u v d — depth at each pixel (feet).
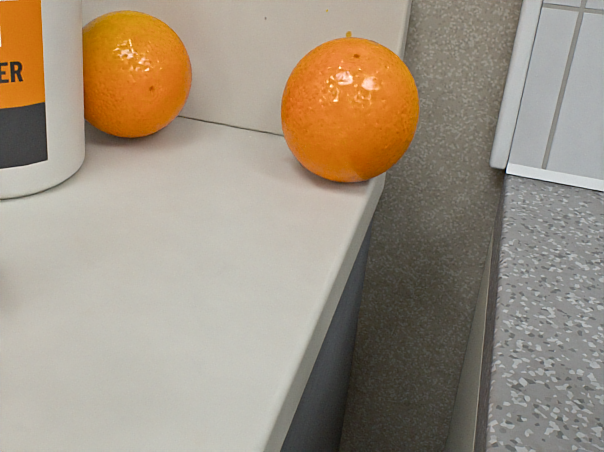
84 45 1.458
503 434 0.885
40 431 0.854
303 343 1.019
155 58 1.434
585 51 1.398
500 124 1.491
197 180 1.428
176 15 1.610
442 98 1.549
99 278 1.126
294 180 1.448
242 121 1.648
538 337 1.051
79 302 1.071
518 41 1.424
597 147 1.452
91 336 1.006
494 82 1.502
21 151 1.287
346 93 1.292
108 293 1.094
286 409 0.955
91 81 1.435
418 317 1.750
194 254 1.198
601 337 1.058
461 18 1.480
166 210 1.319
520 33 1.418
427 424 1.848
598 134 1.442
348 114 1.293
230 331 1.030
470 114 1.541
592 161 1.464
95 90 1.436
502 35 1.465
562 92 1.437
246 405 0.906
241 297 1.101
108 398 0.905
